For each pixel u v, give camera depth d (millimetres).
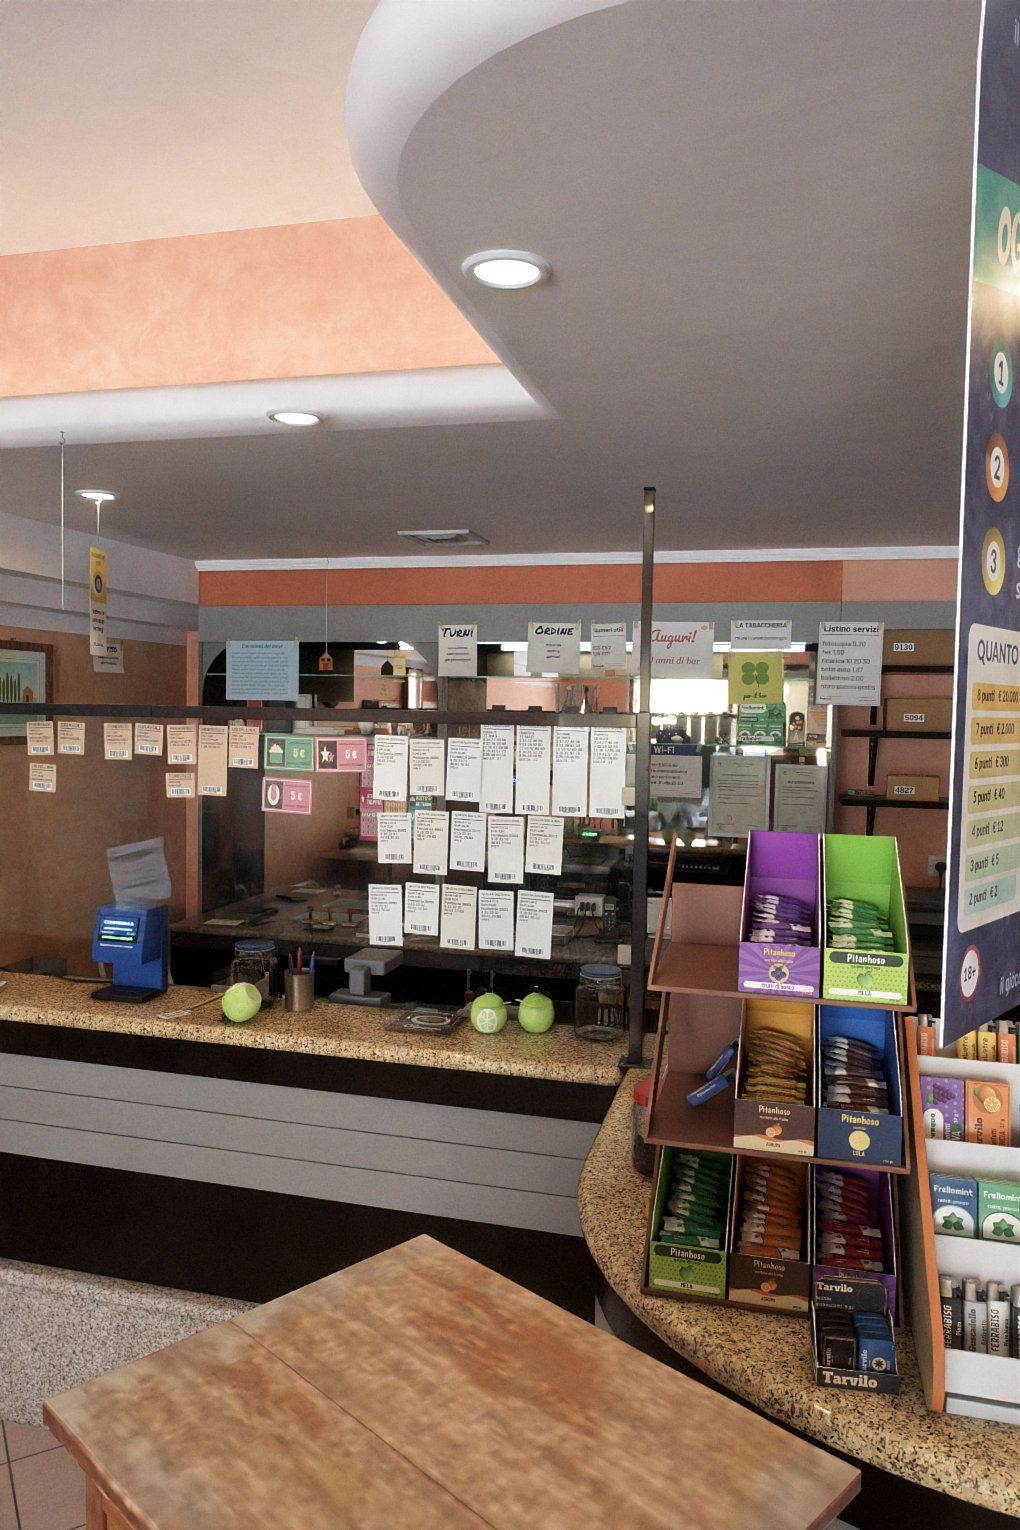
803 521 3365
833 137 1121
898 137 1119
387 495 3072
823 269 1455
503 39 970
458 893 2462
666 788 4119
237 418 2365
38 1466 2623
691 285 1519
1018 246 699
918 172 1190
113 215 2566
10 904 3887
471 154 1170
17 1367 2769
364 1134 2507
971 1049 1552
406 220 1333
